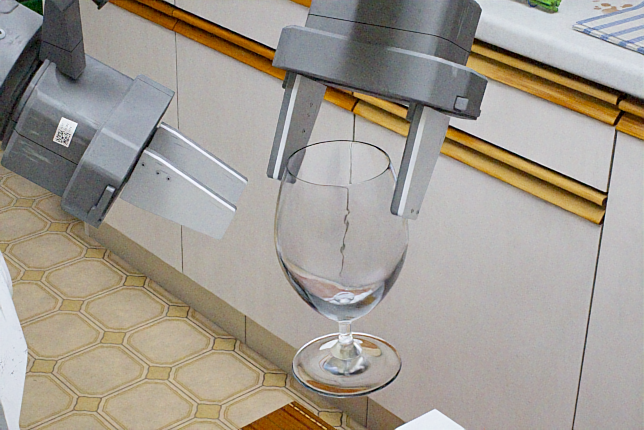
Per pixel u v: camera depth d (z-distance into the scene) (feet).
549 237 5.915
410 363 6.995
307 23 2.281
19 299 9.134
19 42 2.179
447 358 6.739
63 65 2.234
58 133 2.170
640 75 5.186
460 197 6.298
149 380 8.280
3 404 3.760
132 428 7.822
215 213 2.278
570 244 5.828
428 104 2.197
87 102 2.219
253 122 7.464
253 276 7.953
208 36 7.584
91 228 9.920
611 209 5.581
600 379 5.932
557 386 6.165
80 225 10.159
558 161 5.735
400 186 2.213
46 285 9.317
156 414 7.955
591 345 5.913
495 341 6.411
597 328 5.852
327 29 2.260
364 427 7.889
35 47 2.245
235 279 8.125
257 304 8.012
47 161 2.196
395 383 7.153
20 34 2.188
